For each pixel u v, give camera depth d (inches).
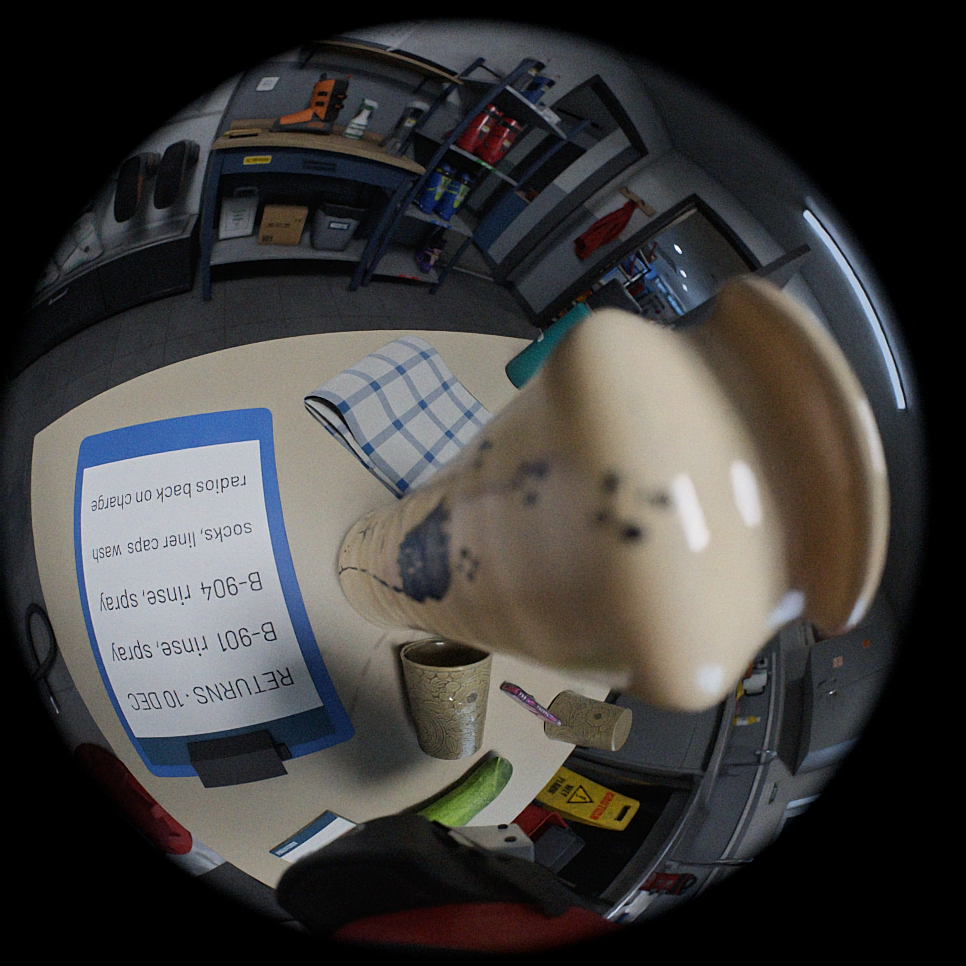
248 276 36.44
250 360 8.77
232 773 3.41
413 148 29.75
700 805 15.62
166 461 5.95
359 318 49.53
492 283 92.34
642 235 52.99
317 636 7.58
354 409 9.70
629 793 30.76
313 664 7.07
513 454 2.05
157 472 5.67
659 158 29.77
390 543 4.65
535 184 94.88
